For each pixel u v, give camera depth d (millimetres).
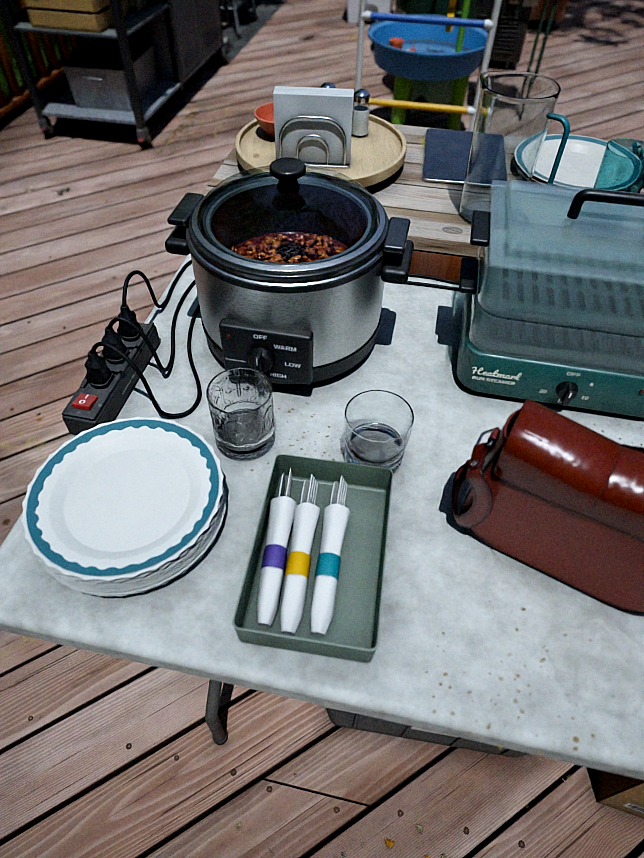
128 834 1117
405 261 794
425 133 1332
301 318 757
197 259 757
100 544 652
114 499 692
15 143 3090
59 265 2356
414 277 1063
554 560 651
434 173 1187
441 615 644
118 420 754
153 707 1266
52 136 3151
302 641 583
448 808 1150
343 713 1123
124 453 737
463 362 841
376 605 641
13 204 2671
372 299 809
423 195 1143
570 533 611
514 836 1121
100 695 1286
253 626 631
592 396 814
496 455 596
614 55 4111
